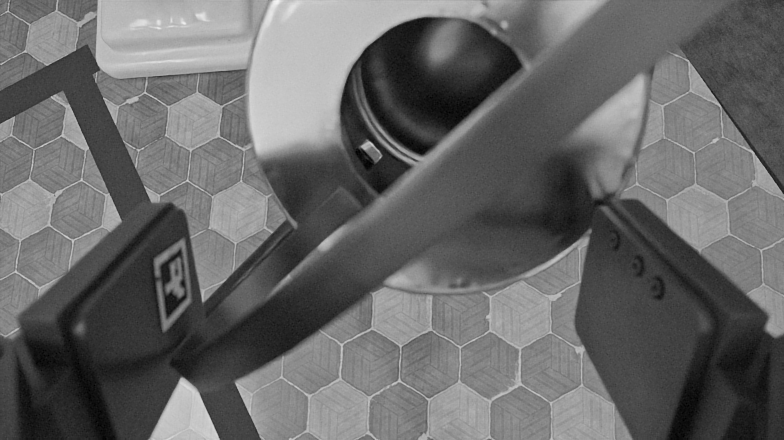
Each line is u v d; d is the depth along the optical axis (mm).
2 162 455
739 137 424
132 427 79
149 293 85
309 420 405
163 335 90
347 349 412
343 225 110
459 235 106
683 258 75
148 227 89
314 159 106
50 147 455
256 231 432
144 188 443
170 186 443
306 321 51
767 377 58
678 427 73
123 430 76
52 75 466
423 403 403
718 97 1301
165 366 91
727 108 1296
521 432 395
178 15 421
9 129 460
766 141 1277
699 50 1324
